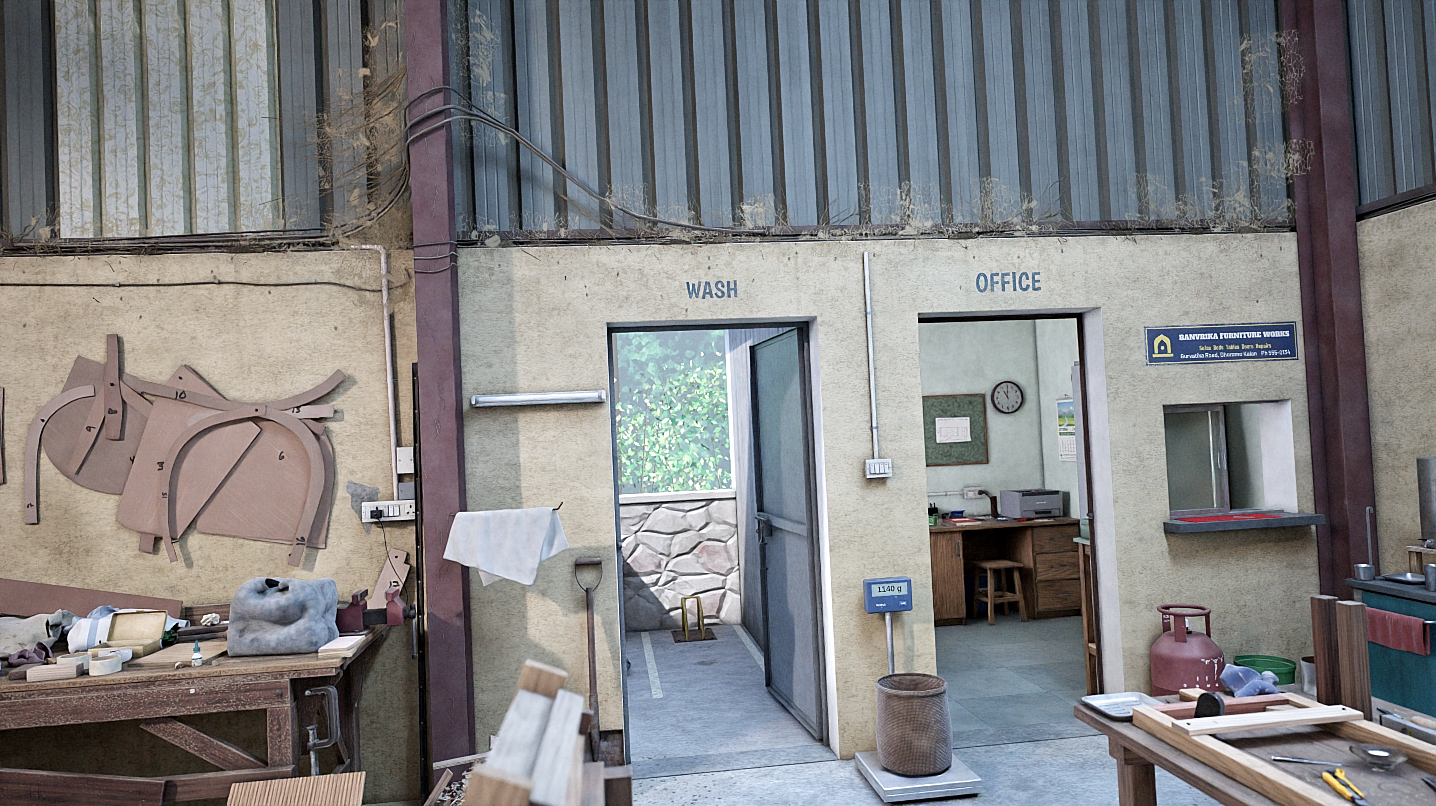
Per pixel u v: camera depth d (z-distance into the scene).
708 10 4.373
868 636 4.263
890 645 4.177
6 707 2.975
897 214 4.459
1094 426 4.581
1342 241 4.421
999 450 7.682
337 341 4.003
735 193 4.387
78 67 4.001
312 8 4.137
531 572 3.789
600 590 4.111
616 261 4.173
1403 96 4.265
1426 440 4.111
